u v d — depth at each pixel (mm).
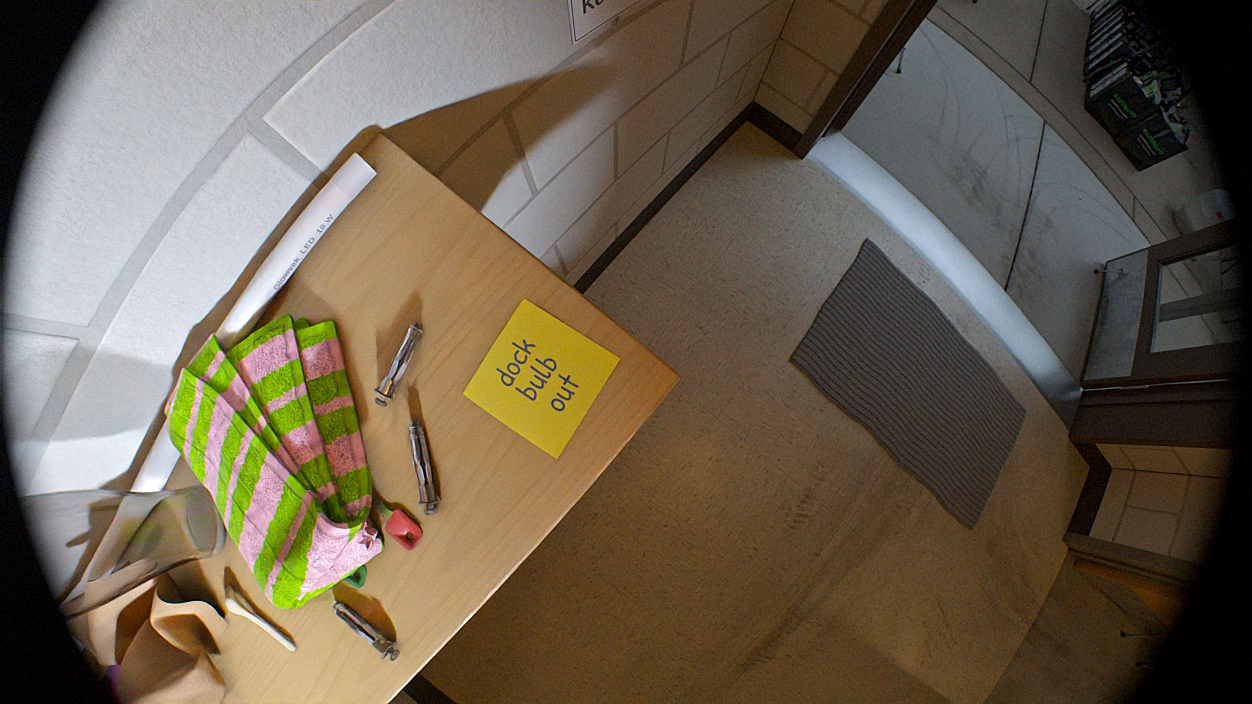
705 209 1269
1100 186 1403
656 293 1213
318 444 215
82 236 120
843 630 1014
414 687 906
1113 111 1396
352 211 269
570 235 843
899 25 765
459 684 967
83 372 150
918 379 1165
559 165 597
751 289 1220
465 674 977
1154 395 820
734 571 1062
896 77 1444
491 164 458
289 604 183
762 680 984
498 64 340
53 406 137
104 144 110
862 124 1368
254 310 236
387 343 250
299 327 242
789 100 1139
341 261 261
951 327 1202
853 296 1215
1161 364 819
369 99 253
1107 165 1444
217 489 205
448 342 250
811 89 1037
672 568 1064
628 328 1193
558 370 247
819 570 1058
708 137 1155
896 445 1124
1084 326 1227
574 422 242
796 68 1007
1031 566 1029
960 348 1188
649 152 864
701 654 1007
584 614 1033
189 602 185
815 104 1076
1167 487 755
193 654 177
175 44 114
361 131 269
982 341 1203
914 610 1018
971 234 1289
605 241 1077
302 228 242
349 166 249
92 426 167
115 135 113
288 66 178
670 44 565
